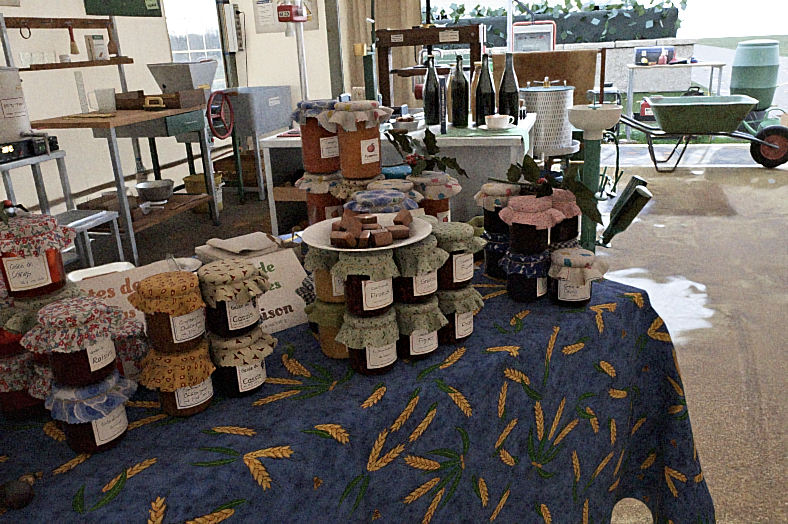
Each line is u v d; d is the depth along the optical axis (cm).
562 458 110.4
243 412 83.6
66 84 429.2
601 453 117.9
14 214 80.7
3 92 322.8
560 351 104.0
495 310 110.6
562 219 108.7
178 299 77.9
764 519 168.2
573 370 107.7
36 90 405.9
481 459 98.2
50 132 417.7
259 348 84.9
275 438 77.7
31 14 400.1
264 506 75.6
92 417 73.6
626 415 120.1
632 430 128.1
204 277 81.2
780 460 190.4
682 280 328.3
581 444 113.8
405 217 93.6
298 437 77.7
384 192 127.3
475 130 274.4
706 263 349.8
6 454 77.3
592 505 120.4
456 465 95.0
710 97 591.4
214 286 81.2
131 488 70.1
